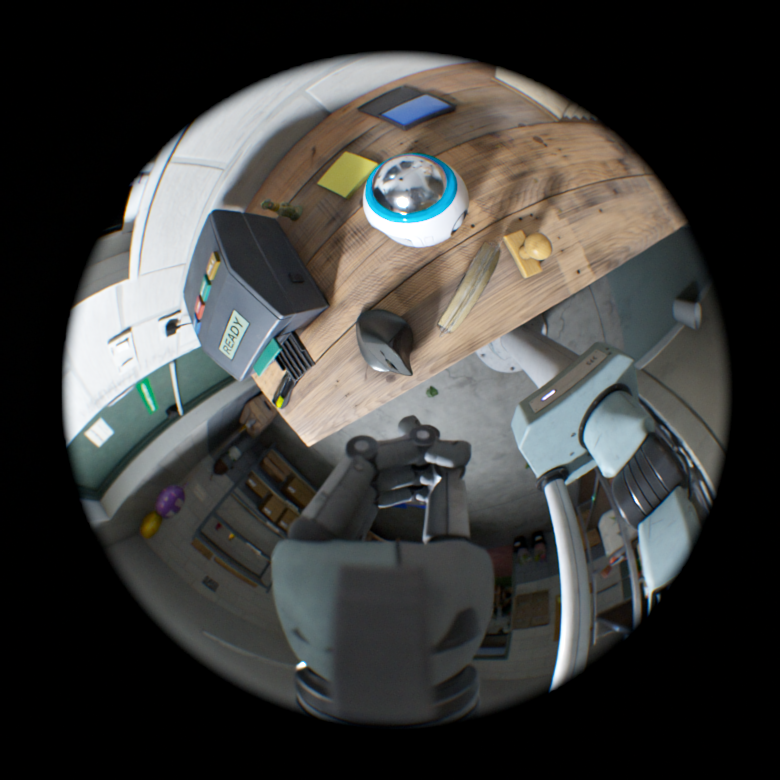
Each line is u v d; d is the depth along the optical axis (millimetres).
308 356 284
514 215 154
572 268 159
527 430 291
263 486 1893
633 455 129
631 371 171
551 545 1667
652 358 535
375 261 237
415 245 175
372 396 347
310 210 208
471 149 109
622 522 295
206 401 1053
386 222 142
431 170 88
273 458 2198
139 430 393
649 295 408
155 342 236
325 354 331
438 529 63
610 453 170
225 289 150
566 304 794
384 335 237
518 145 76
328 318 297
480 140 93
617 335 705
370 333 249
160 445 583
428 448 83
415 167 86
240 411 1736
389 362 261
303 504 2206
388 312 262
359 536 77
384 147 132
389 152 137
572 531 185
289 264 222
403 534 2663
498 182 132
